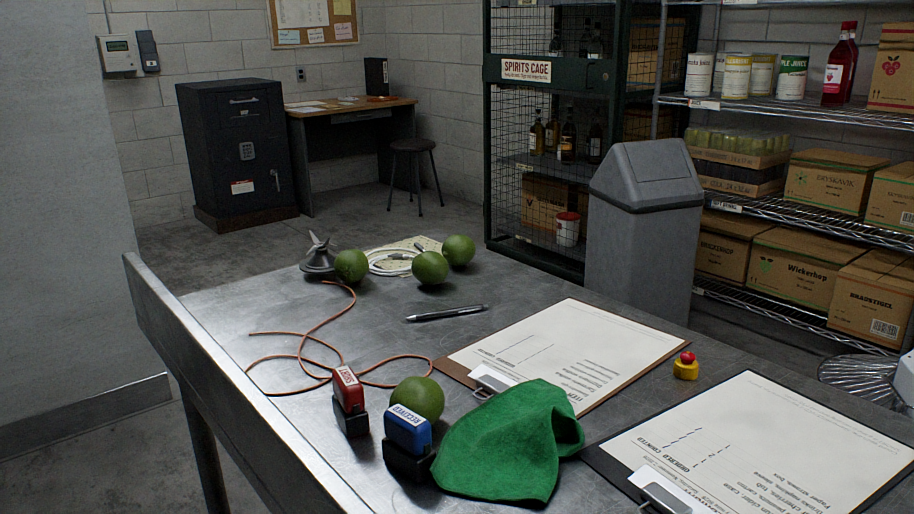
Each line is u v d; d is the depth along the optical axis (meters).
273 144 4.311
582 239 3.597
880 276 2.350
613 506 0.626
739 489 0.638
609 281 2.763
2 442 2.089
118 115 4.141
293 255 3.864
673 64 3.093
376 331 0.984
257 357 0.916
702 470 0.666
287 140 4.375
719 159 2.803
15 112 1.861
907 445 0.695
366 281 1.169
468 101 4.599
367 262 1.154
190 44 4.293
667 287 2.707
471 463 0.686
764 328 2.862
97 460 2.090
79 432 2.236
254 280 1.184
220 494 1.213
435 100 4.907
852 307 2.405
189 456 2.104
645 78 3.104
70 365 2.161
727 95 2.655
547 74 3.103
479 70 4.421
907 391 1.558
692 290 2.919
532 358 0.891
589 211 2.848
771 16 2.803
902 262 2.483
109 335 2.215
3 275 1.960
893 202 2.280
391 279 1.175
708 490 0.638
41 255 2.012
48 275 2.041
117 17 3.977
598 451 0.700
